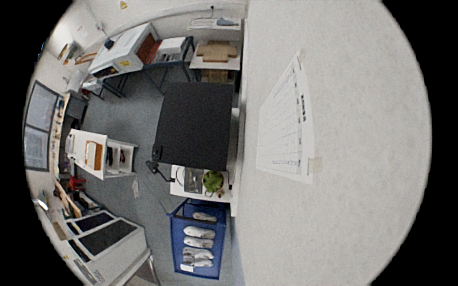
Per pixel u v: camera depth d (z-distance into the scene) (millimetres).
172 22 1170
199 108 726
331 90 100
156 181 1798
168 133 701
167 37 1442
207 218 1196
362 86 57
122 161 1685
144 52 1181
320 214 94
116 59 941
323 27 85
